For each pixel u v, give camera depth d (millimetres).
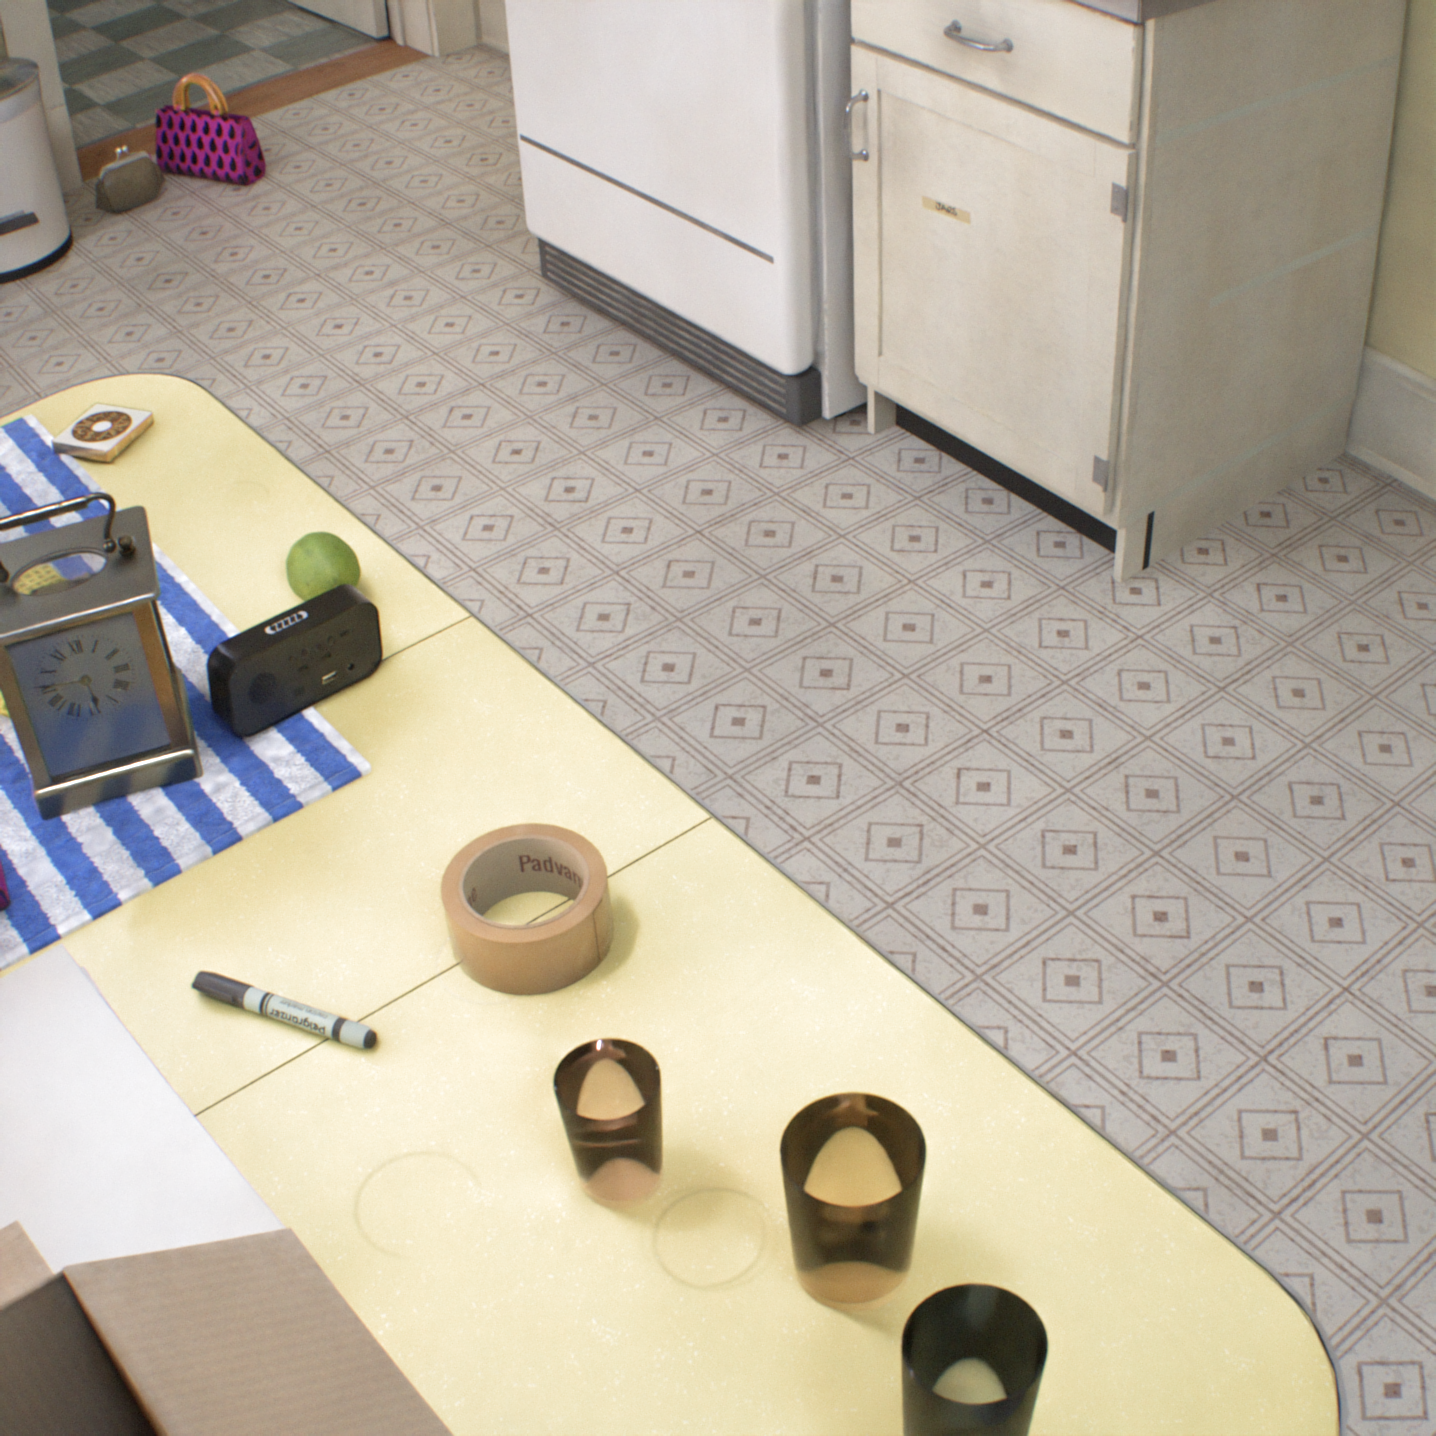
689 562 2815
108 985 1192
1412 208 2694
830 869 2334
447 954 1208
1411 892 2268
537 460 3039
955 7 2393
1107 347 2486
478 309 3439
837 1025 1156
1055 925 2252
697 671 2625
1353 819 2368
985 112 2450
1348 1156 1979
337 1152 1091
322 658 1374
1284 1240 1904
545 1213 1057
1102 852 2340
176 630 1467
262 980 1194
